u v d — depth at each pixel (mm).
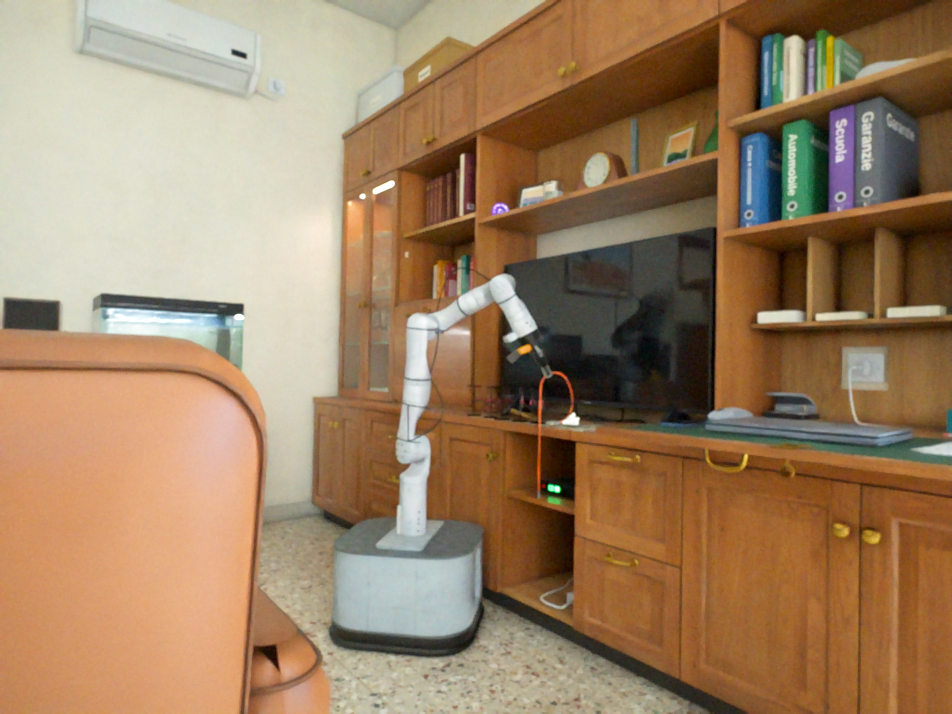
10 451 384
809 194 1631
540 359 1955
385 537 2054
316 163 3594
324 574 2587
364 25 3783
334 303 3659
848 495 1293
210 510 461
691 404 1873
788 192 1643
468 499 2341
